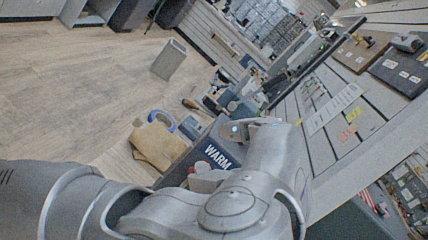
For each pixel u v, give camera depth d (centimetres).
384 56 111.6
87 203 15.2
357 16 201.8
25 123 159.8
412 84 78.3
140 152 71.0
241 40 501.6
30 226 15.1
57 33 250.3
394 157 76.9
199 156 46.8
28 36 217.2
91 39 286.2
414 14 120.4
